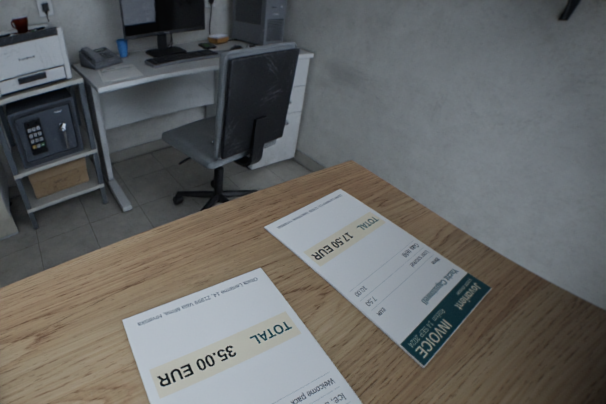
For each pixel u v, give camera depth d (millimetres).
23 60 1348
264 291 299
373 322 269
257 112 1293
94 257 345
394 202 393
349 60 1610
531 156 1070
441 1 1152
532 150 1063
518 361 234
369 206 388
